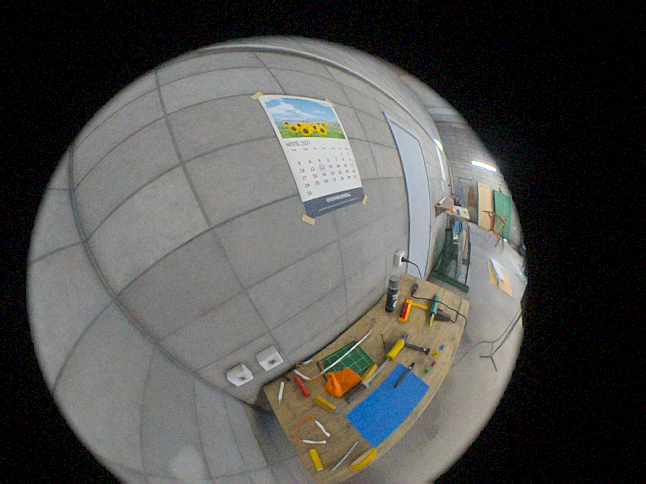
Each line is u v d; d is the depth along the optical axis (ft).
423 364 1.301
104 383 0.354
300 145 1.049
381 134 1.274
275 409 1.738
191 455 0.527
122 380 0.528
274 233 1.340
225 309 1.422
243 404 2.136
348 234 1.726
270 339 1.834
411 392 1.111
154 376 0.888
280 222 1.320
